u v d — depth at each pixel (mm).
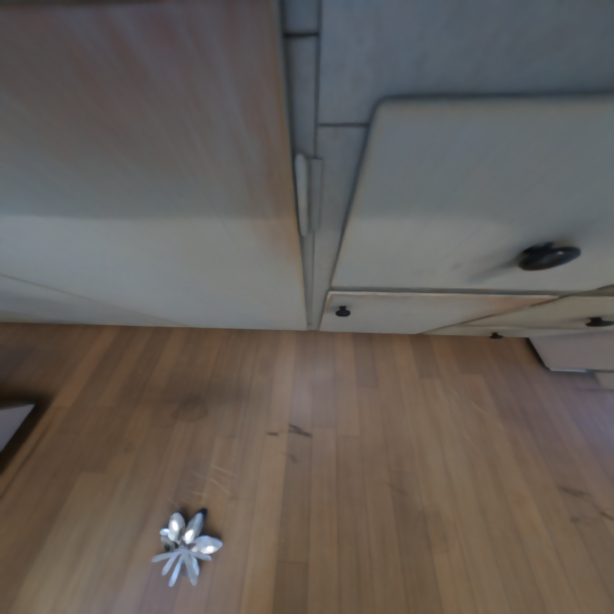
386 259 174
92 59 61
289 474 503
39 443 551
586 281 204
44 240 163
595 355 511
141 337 721
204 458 525
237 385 623
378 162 90
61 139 85
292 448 532
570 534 438
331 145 89
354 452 525
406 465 508
